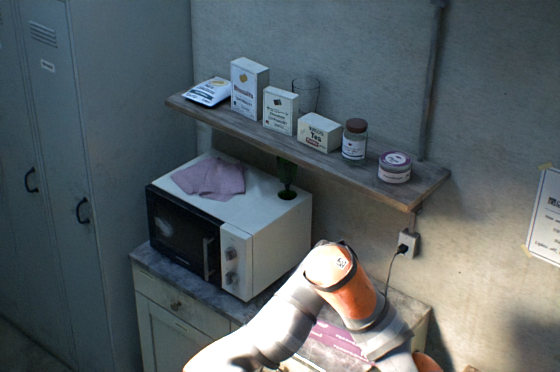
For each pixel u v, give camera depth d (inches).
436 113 92.92
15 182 124.23
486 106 88.24
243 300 106.65
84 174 109.80
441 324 106.40
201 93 106.87
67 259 123.64
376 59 95.21
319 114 104.78
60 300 131.42
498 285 97.53
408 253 102.70
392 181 91.82
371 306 79.44
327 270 78.03
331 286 77.55
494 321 100.29
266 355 79.71
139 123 112.41
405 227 103.36
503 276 96.47
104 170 110.42
